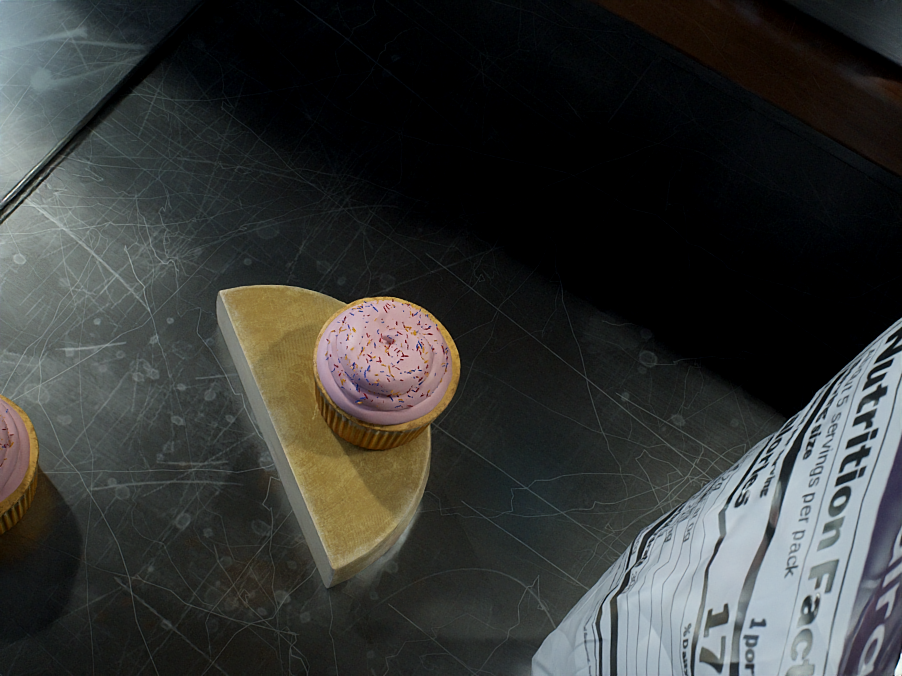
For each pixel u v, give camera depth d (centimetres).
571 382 64.4
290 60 70.7
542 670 49.5
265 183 66.9
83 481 58.1
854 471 33.8
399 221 67.1
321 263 65.2
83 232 63.9
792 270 69.6
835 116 54.9
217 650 55.7
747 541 36.8
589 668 43.6
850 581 31.2
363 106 70.1
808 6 52.8
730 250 69.6
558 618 58.8
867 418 34.7
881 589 30.0
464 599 58.5
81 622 55.3
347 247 65.9
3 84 66.4
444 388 56.1
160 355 61.6
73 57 67.9
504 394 63.5
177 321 62.5
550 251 67.7
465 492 60.8
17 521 56.7
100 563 56.6
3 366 60.0
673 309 67.3
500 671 57.2
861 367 37.0
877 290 69.9
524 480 61.6
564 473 62.1
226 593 56.9
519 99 72.0
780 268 69.6
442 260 66.4
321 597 57.5
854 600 30.7
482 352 64.4
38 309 61.6
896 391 34.2
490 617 58.3
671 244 69.1
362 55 71.7
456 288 65.8
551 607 58.9
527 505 61.0
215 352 62.1
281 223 65.9
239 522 58.4
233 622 56.3
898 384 34.3
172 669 55.0
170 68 69.2
